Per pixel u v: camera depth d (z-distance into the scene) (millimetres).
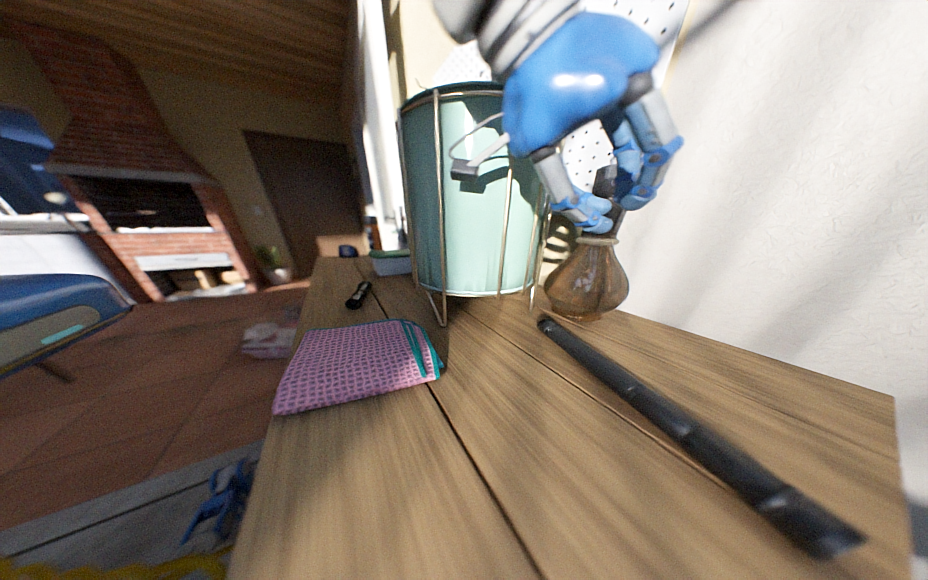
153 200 2185
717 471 132
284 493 130
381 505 125
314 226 3052
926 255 186
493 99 202
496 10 119
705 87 264
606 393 207
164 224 2286
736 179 261
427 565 103
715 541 112
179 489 697
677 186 305
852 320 221
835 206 214
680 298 332
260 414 964
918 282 191
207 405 1007
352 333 270
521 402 196
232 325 1755
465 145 220
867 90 190
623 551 108
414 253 309
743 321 283
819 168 217
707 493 132
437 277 307
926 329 193
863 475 142
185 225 2358
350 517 119
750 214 258
